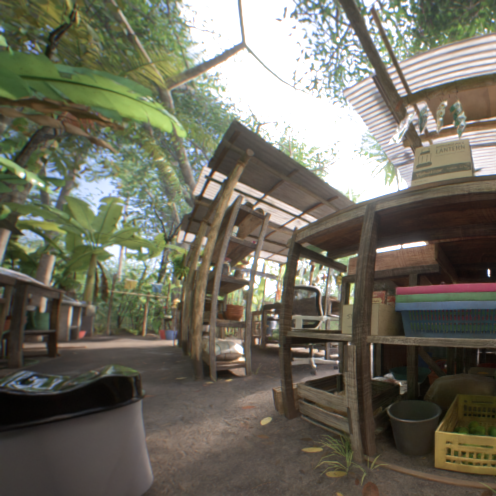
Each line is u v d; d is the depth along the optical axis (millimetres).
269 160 1052
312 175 1476
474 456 497
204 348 1053
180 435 278
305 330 723
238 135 647
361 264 591
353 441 524
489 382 1035
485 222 757
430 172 555
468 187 510
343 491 365
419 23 1263
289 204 1883
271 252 3220
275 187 1429
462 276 1396
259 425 555
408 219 745
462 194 519
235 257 1323
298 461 434
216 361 928
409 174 1500
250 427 512
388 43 354
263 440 470
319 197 1856
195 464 223
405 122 617
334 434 667
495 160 1324
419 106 796
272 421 624
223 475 244
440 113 576
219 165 810
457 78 601
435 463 524
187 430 315
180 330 1476
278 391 694
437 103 737
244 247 1182
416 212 694
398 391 934
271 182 1346
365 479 436
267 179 1280
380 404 759
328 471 431
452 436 517
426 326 623
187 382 639
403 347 2046
